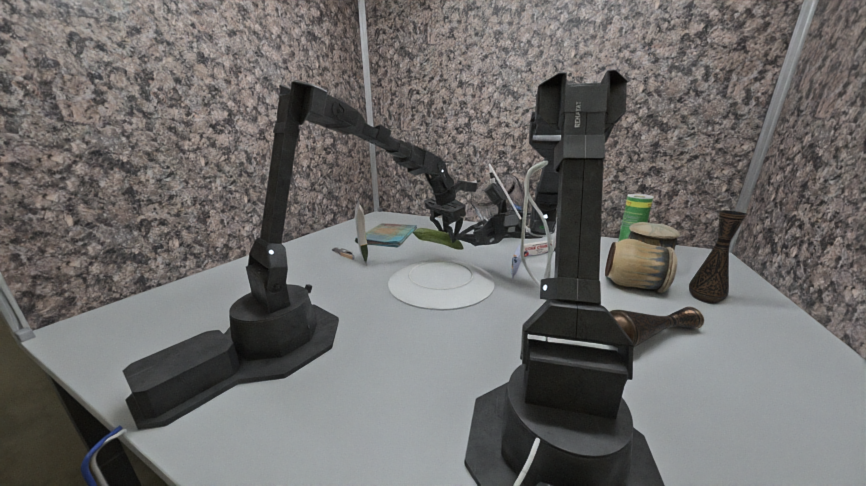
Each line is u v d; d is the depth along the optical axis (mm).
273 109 955
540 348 308
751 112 832
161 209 731
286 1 945
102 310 644
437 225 836
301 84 450
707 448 348
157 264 739
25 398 649
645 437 362
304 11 1007
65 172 587
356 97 1283
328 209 1225
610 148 1002
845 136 584
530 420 294
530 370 299
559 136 416
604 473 265
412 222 1301
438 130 1249
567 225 312
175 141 738
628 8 879
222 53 804
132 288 702
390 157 1391
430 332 561
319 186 1166
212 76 791
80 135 598
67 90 576
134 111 664
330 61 1133
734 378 448
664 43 868
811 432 366
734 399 413
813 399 411
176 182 751
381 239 1042
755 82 812
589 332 290
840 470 324
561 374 292
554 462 272
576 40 956
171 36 704
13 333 546
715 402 408
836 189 586
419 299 652
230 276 800
